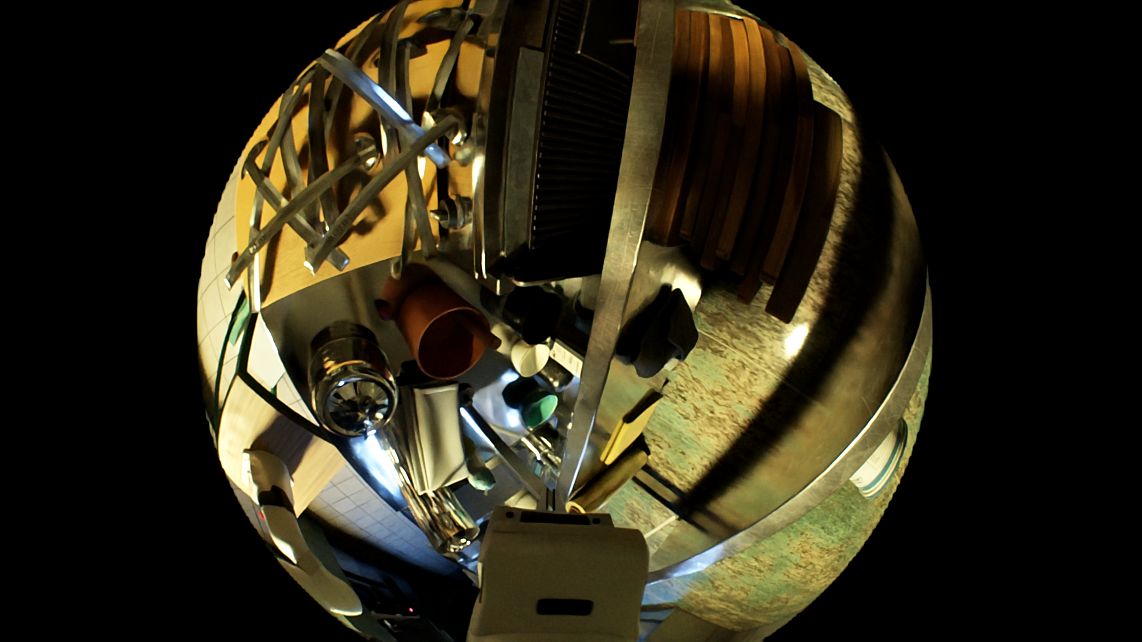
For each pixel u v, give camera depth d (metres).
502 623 0.067
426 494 0.530
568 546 0.083
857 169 0.205
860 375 0.186
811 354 0.398
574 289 0.751
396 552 2.169
